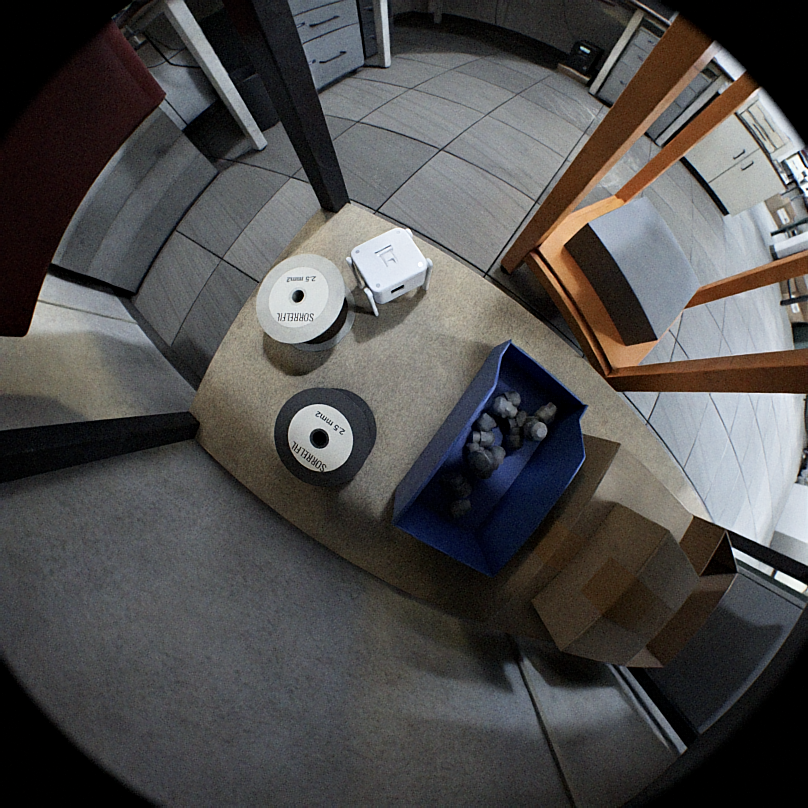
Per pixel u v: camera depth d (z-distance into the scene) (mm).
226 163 604
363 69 577
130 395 338
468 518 355
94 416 230
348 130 593
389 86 581
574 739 111
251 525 336
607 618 148
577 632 154
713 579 239
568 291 448
